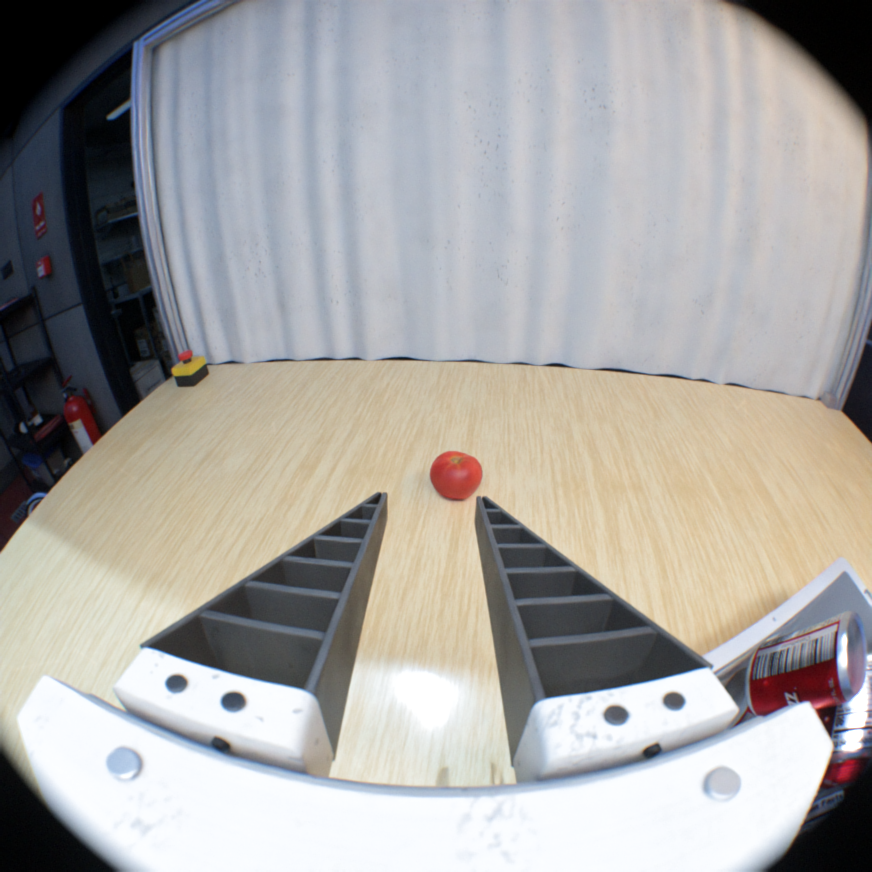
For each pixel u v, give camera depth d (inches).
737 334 26.70
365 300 30.86
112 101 46.34
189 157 23.58
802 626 9.80
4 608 10.70
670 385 29.28
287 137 22.85
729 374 29.38
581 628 3.31
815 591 7.86
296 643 2.62
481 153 22.98
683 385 29.33
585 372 31.08
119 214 89.79
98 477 21.42
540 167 22.86
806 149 14.42
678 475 20.12
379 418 26.08
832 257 19.24
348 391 29.45
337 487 20.58
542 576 3.80
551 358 32.34
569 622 3.28
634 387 28.92
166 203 26.13
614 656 2.70
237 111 21.03
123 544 16.53
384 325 32.57
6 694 6.70
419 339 32.75
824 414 25.40
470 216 26.14
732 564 14.57
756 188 18.81
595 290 27.57
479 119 21.30
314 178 25.17
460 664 12.51
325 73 19.33
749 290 24.24
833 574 8.09
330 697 2.37
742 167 18.48
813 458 20.24
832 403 25.90
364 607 3.99
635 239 24.94
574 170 22.77
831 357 24.81
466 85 19.56
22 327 45.35
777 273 22.60
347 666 3.01
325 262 29.45
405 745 9.98
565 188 23.68
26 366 47.70
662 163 20.60
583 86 18.21
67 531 16.77
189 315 33.68
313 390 29.93
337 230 27.98
